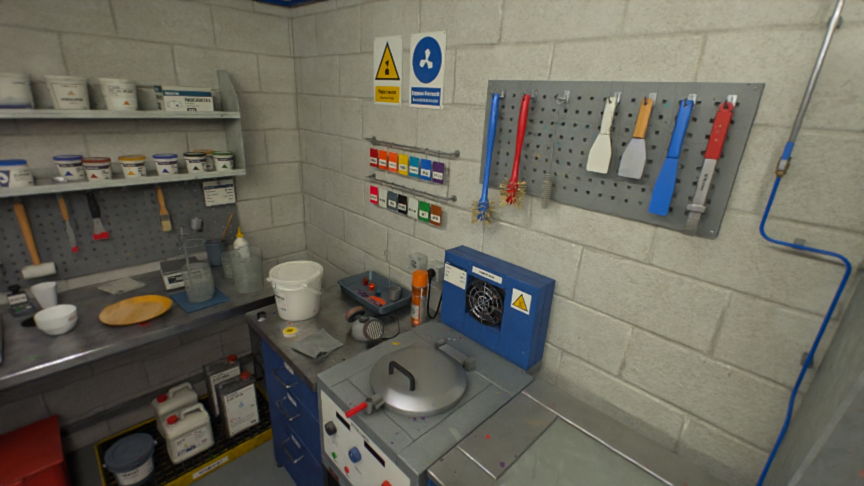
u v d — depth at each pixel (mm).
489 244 1536
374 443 1100
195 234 2153
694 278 1058
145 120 1880
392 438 1070
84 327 1561
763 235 890
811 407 793
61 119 1679
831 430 617
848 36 774
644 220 1093
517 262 1459
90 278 1900
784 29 837
